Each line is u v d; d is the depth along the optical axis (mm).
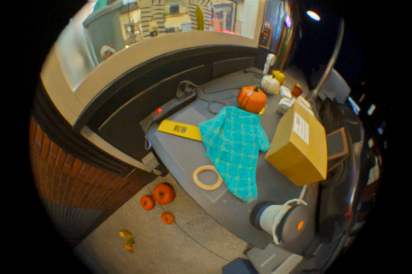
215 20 438
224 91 458
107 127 243
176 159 277
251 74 615
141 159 524
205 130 288
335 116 858
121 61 156
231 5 560
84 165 202
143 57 208
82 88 82
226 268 294
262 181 244
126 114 294
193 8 214
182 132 315
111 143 300
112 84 174
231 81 521
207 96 432
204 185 233
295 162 185
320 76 2025
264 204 177
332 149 428
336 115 813
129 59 174
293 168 201
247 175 247
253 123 308
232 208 209
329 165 453
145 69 236
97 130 211
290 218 77
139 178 697
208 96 432
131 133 366
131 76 214
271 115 384
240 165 260
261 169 263
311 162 138
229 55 482
